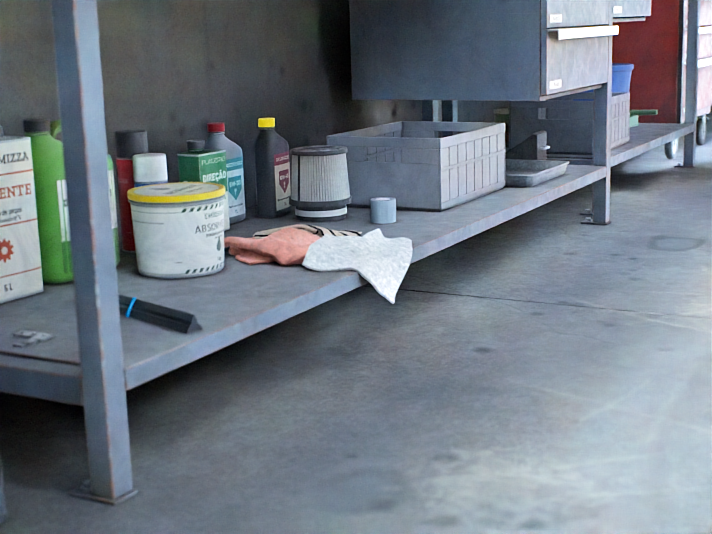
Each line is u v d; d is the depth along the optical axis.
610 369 2.022
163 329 1.702
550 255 2.992
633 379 1.963
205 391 1.967
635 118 4.507
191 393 1.959
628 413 1.797
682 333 2.233
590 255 2.977
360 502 1.495
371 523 1.432
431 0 2.959
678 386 1.919
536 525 1.412
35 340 1.647
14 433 1.790
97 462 1.510
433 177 2.639
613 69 4.035
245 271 2.083
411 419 1.800
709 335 2.214
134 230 2.063
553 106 3.659
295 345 2.230
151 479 1.592
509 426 1.756
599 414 1.797
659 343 2.171
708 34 5.055
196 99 2.661
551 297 2.548
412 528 1.415
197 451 1.692
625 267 2.825
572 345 2.175
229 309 1.809
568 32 2.881
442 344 2.207
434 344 2.209
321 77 3.149
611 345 2.167
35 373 1.532
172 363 1.599
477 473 1.579
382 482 1.558
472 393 1.915
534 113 3.691
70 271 2.027
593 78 3.188
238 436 1.748
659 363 2.048
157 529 1.434
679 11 4.641
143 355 1.571
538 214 3.611
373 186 2.719
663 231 3.272
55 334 1.692
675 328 2.270
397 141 2.665
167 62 2.557
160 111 2.549
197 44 2.649
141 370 1.540
